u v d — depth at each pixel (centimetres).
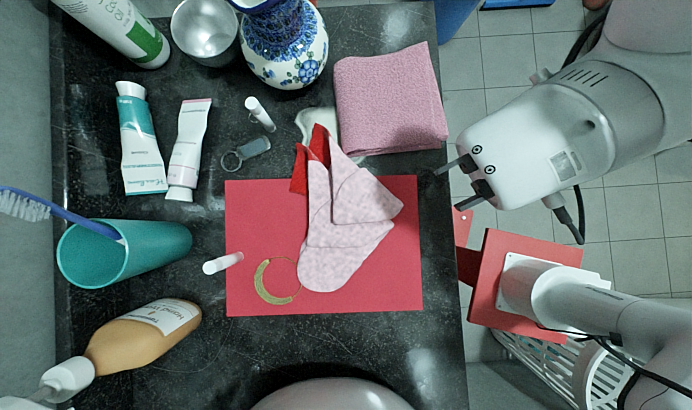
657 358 22.6
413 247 30.9
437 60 32.0
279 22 21.7
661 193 110.1
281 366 30.4
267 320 30.6
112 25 24.8
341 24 32.2
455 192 109.8
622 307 27.5
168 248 26.2
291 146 31.5
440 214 31.2
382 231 28.8
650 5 9.3
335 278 29.7
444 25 98.6
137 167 29.9
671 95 10.1
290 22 22.3
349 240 28.6
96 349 20.1
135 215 31.1
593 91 11.2
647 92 10.3
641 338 25.3
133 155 29.7
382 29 32.2
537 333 44.2
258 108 25.3
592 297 30.9
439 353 30.5
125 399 29.0
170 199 28.6
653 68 10.3
